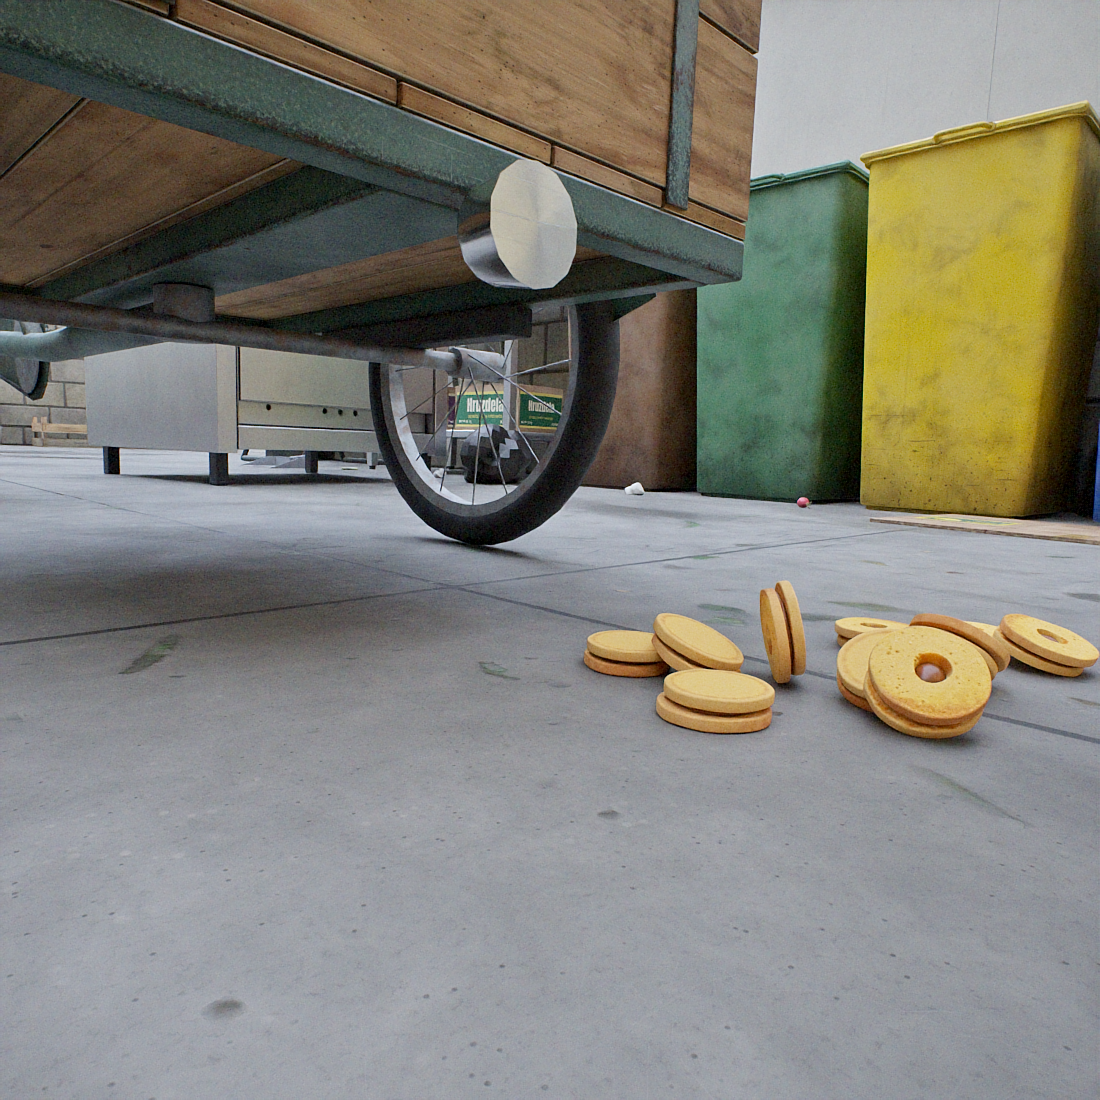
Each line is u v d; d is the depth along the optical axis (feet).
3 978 0.676
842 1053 0.624
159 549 3.202
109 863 0.861
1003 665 1.602
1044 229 5.973
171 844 0.906
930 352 6.639
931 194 6.499
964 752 1.277
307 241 2.041
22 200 2.165
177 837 0.922
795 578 3.020
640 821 1.001
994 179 6.169
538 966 0.715
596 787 1.097
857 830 0.997
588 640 1.701
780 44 12.751
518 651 1.808
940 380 6.608
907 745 1.299
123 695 1.412
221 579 2.583
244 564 2.901
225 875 0.846
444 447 9.385
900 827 1.009
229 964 0.703
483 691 1.506
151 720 1.294
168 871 0.849
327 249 2.119
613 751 1.230
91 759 1.132
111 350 3.305
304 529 4.081
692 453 9.234
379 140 1.450
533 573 2.924
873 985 0.705
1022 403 6.203
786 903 0.829
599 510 6.006
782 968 0.724
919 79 11.319
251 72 1.275
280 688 1.482
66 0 1.090
